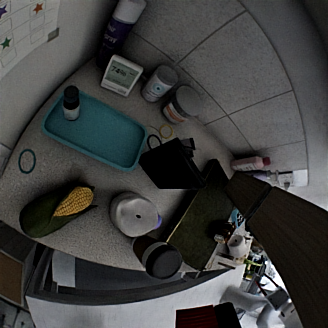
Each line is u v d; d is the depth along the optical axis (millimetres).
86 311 217
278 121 293
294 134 296
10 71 67
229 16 130
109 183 255
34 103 161
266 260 2177
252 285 942
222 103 332
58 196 159
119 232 250
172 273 185
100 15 136
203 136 438
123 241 251
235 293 537
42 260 338
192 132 409
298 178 462
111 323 240
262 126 338
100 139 251
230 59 214
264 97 256
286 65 163
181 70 284
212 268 395
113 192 257
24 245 434
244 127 375
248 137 406
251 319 1014
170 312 367
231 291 563
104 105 244
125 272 759
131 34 217
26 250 406
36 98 158
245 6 101
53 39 98
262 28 122
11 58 55
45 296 177
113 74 233
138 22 186
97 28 168
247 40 159
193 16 154
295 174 450
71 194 172
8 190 138
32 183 170
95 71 256
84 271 613
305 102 202
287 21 82
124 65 217
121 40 195
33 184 171
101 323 223
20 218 121
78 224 209
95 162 244
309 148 307
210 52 217
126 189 273
